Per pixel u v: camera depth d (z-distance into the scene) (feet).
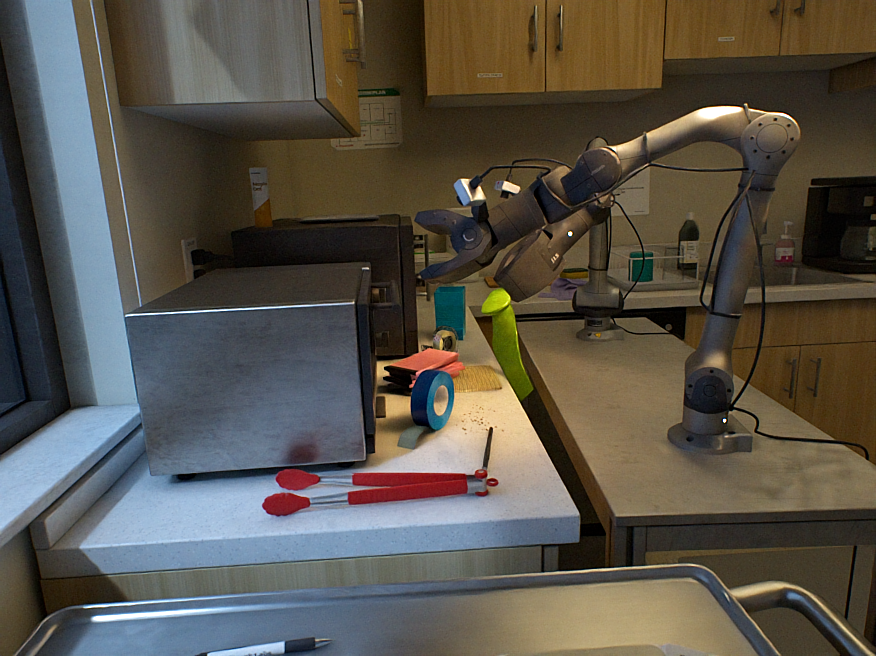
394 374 3.787
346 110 4.278
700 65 7.202
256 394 2.566
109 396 3.136
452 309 4.860
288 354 2.539
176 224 3.810
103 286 3.006
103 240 2.956
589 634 1.948
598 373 4.303
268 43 3.095
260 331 2.506
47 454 2.560
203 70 3.107
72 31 2.739
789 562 6.735
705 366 2.923
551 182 3.028
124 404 3.134
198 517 2.387
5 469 2.434
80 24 2.778
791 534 2.519
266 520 2.345
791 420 3.374
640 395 3.841
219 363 2.521
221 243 4.718
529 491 2.488
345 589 2.141
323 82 3.156
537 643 1.919
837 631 1.834
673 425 3.267
